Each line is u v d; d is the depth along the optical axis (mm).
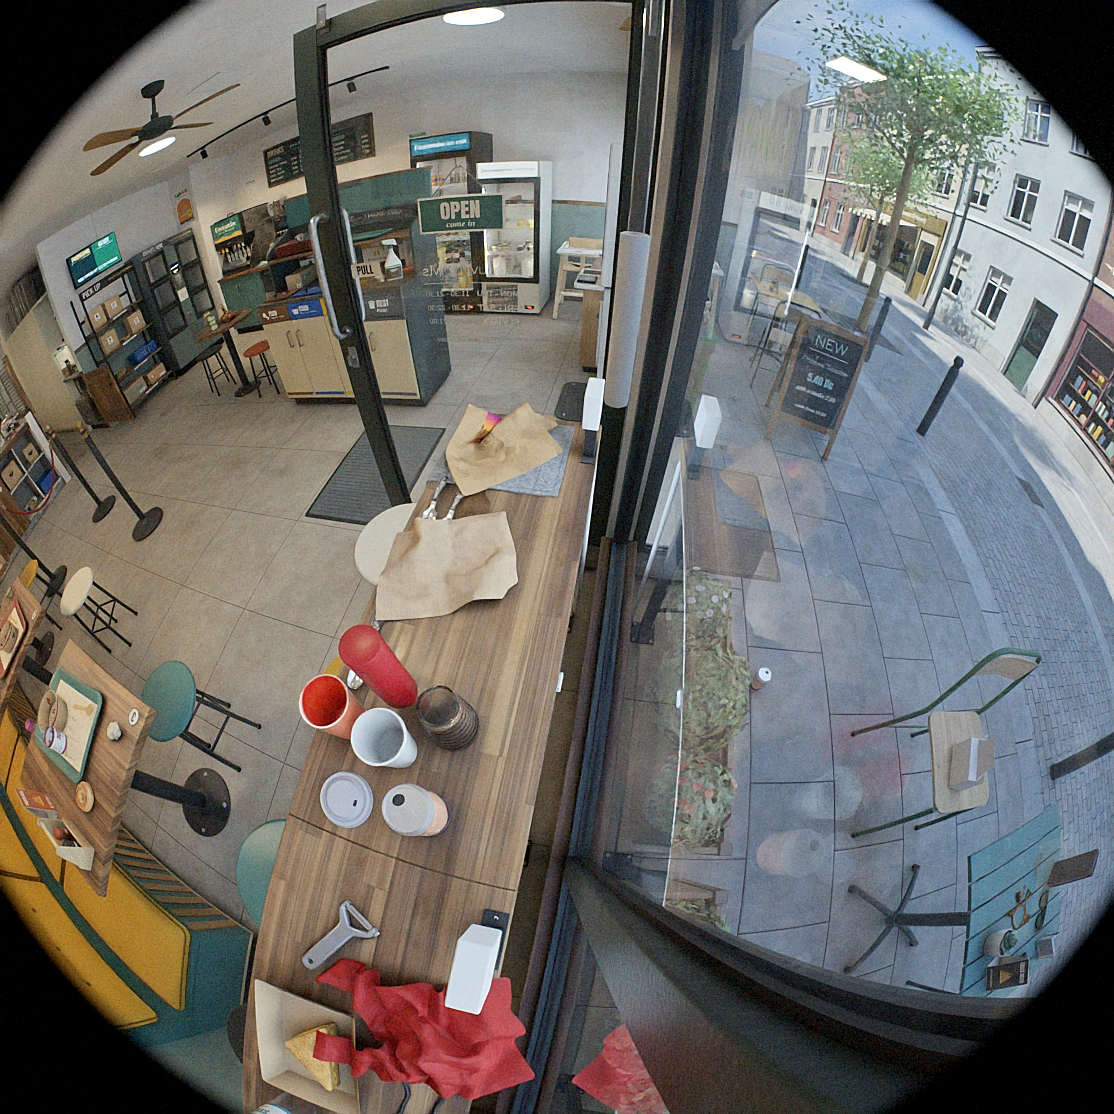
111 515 2072
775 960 86
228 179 2810
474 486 871
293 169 2939
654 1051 69
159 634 1538
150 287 2565
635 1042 85
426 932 375
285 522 2059
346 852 434
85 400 2601
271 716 1388
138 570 1777
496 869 444
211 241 3107
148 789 790
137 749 610
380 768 522
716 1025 53
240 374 2961
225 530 2009
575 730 1026
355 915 369
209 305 3661
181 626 1589
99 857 372
